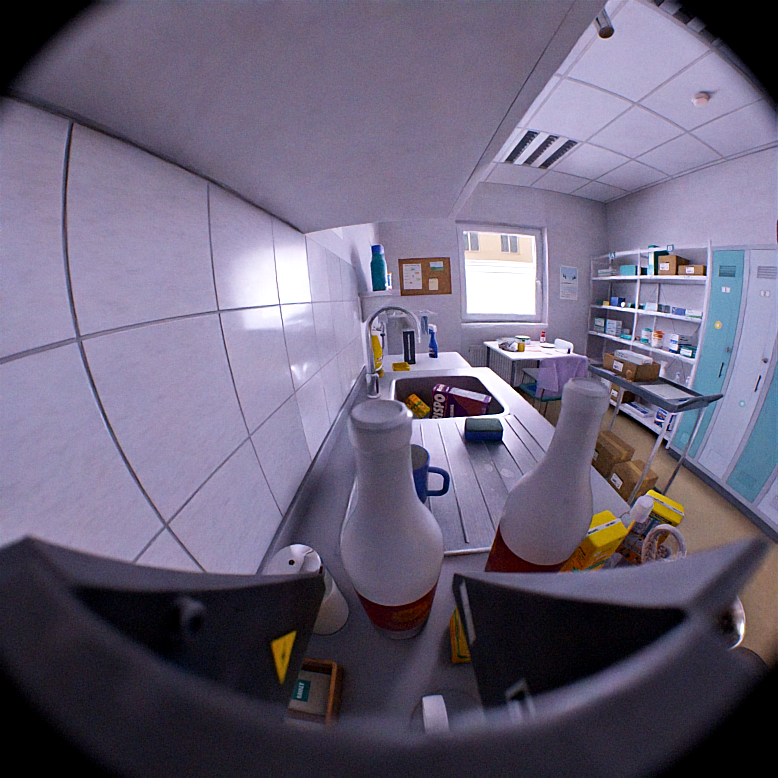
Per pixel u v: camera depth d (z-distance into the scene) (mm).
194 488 172
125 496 104
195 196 158
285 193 253
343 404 742
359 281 1151
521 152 1421
